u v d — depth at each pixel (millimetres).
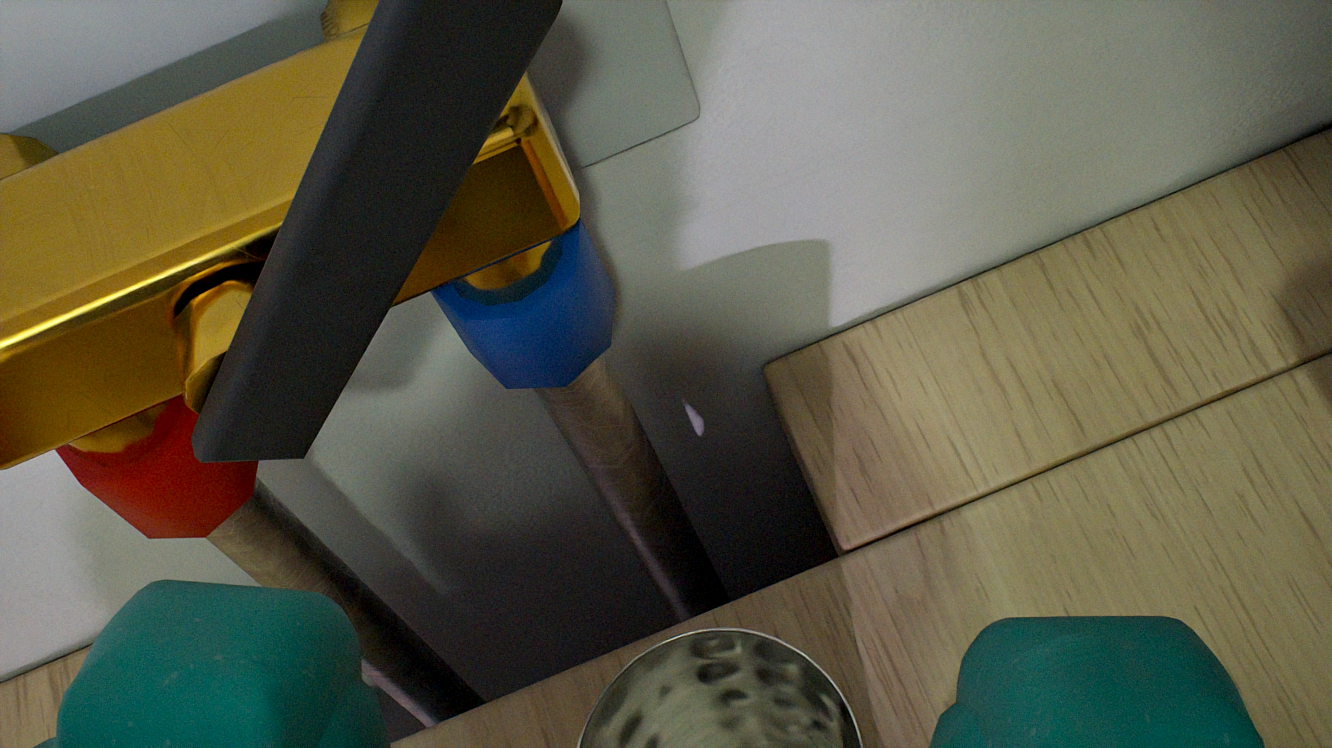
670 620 512
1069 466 369
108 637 101
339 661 104
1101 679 97
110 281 232
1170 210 394
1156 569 353
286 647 100
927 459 377
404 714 503
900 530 372
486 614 466
